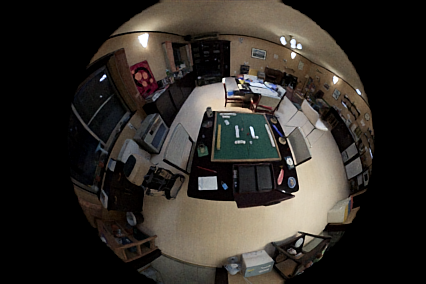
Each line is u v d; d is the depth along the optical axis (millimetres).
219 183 597
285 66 2553
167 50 1088
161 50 1007
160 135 1426
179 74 2004
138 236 372
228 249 551
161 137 1468
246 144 760
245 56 2689
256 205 302
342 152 956
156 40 654
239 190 526
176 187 1071
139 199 783
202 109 2034
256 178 571
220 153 720
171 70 1676
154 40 607
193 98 2410
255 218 806
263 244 533
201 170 654
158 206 873
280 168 627
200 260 404
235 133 831
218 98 2322
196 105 2159
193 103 2231
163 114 1495
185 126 1729
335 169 873
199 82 2820
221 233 715
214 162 689
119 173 549
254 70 1963
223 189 571
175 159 754
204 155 721
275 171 618
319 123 720
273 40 1428
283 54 2017
